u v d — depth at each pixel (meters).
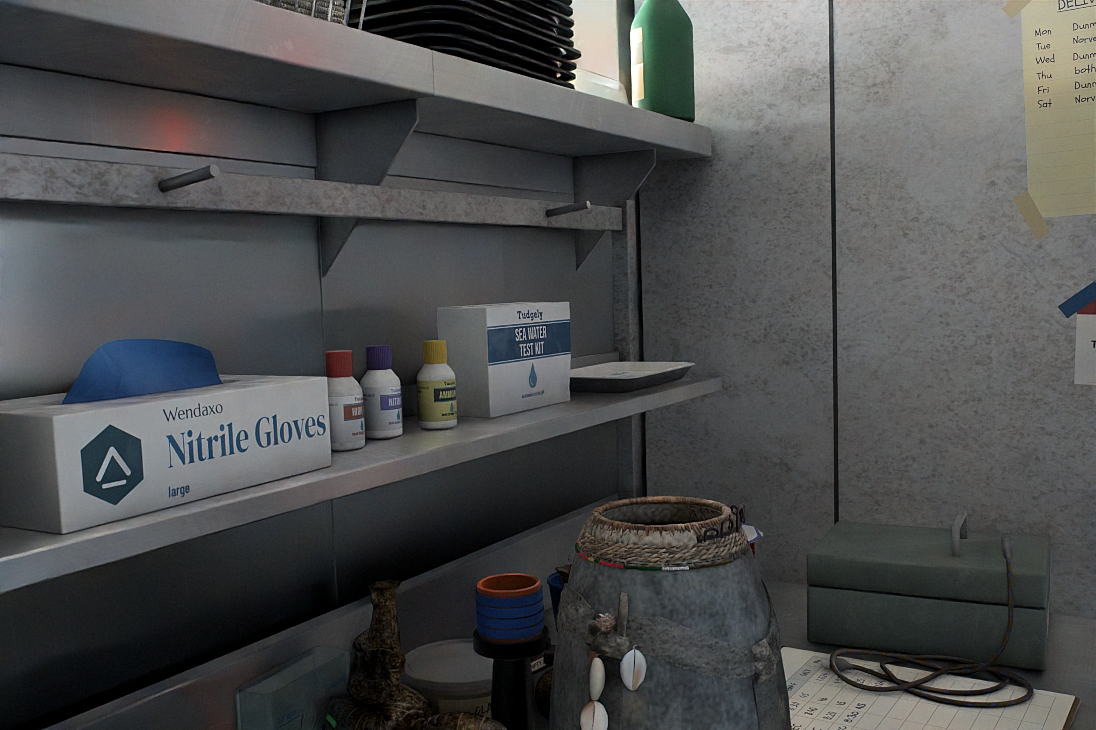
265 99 0.938
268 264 0.978
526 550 1.222
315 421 0.733
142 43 0.710
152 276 0.867
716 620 0.660
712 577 0.665
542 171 1.389
